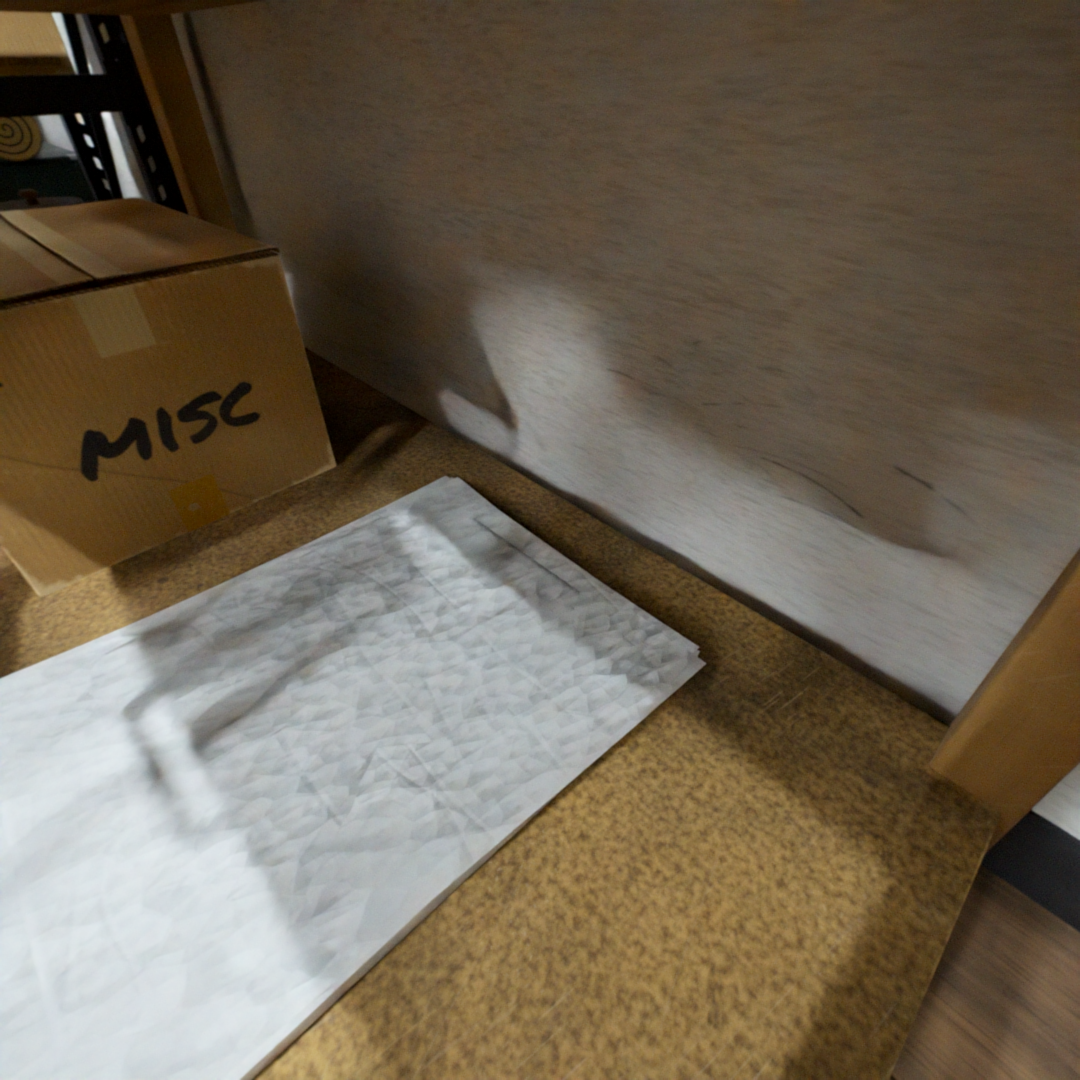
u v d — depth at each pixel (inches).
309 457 29.85
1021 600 17.21
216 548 26.03
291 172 37.44
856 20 14.17
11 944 13.67
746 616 22.64
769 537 22.81
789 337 18.77
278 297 25.42
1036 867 20.43
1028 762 15.48
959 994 19.04
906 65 13.87
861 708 19.41
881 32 13.94
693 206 19.17
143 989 12.96
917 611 19.71
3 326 19.53
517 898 15.08
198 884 14.61
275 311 25.58
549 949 14.21
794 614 23.58
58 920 14.01
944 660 19.78
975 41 12.88
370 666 19.83
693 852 15.93
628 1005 13.36
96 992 12.92
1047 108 12.54
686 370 22.19
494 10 21.36
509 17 21.04
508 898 15.08
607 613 21.61
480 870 15.61
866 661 22.07
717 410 21.97
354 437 33.63
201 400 24.99
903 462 17.91
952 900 14.98
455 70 23.93
